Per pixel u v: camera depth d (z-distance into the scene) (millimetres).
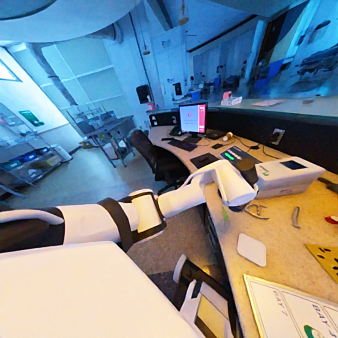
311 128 699
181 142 1366
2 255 58
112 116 3090
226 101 1147
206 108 1088
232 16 7252
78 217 162
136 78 3273
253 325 347
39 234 114
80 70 3470
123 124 2737
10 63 3517
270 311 353
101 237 181
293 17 7485
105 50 3076
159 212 290
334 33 5908
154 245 1240
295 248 448
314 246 440
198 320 390
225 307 435
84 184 2536
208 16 6106
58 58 3403
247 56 9409
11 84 3371
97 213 188
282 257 435
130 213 250
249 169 243
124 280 51
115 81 3468
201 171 294
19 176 2912
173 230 1320
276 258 435
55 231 136
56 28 2097
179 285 846
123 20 2675
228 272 432
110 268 54
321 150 683
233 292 396
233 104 1117
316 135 687
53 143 3896
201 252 1103
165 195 312
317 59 5213
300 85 4856
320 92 3714
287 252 443
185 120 1329
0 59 3376
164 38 4333
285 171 529
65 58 3368
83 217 168
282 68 7831
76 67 3443
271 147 944
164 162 1646
